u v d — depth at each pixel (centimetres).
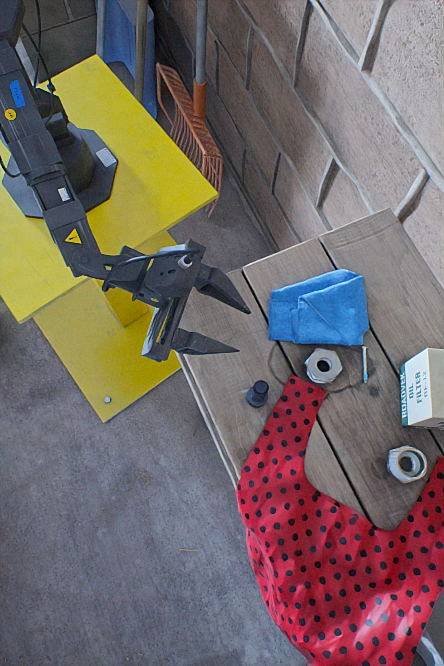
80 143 83.3
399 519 60.9
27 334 156.6
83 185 87.8
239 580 134.1
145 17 127.5
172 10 164.6
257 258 165.8
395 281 71.4
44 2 163.1
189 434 146.7
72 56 184.8
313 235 128.1
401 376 66.0
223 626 130.5
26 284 83.7
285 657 128.3
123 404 148.3
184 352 59.5
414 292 70.9
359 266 72.2
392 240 73.6
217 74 147.7
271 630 130.2
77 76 98.5
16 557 135.6
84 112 95.6
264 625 130.6
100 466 143.6
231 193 174.0
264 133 132.2
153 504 140.3
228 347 59.1
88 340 154.8
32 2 161.5
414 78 70.4
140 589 133.2
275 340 68.4
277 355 67.7
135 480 142.4
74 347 154.0
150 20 146.9
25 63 192.9
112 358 152.9
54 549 136.3
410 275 71.7
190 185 90.3
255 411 65.2
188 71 175.5
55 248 86.0
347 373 66.9
